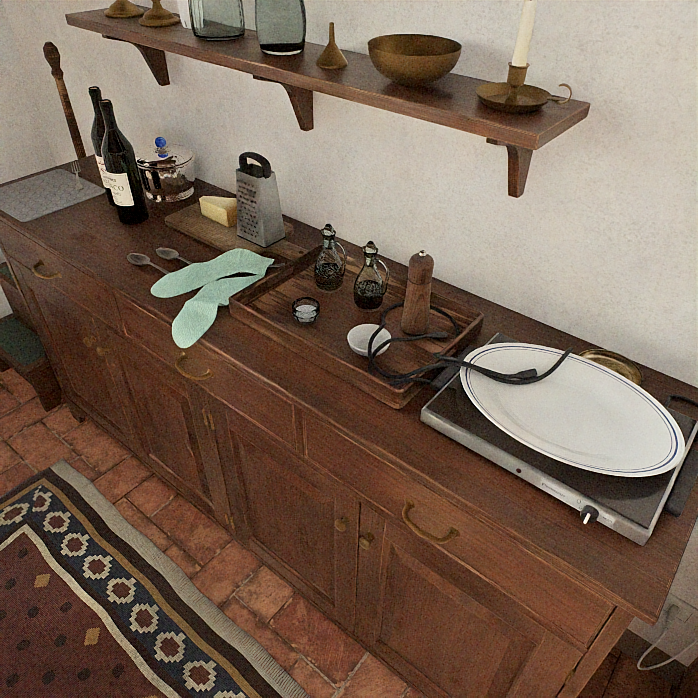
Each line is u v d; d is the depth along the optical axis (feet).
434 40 3.349
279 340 3.691
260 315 3.705
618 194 3.215
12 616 5.299
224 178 5.411
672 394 3.386
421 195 4.073
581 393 3.178
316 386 3.419
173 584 5.566
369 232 4.573
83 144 6.802
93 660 5.020
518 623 3.171
